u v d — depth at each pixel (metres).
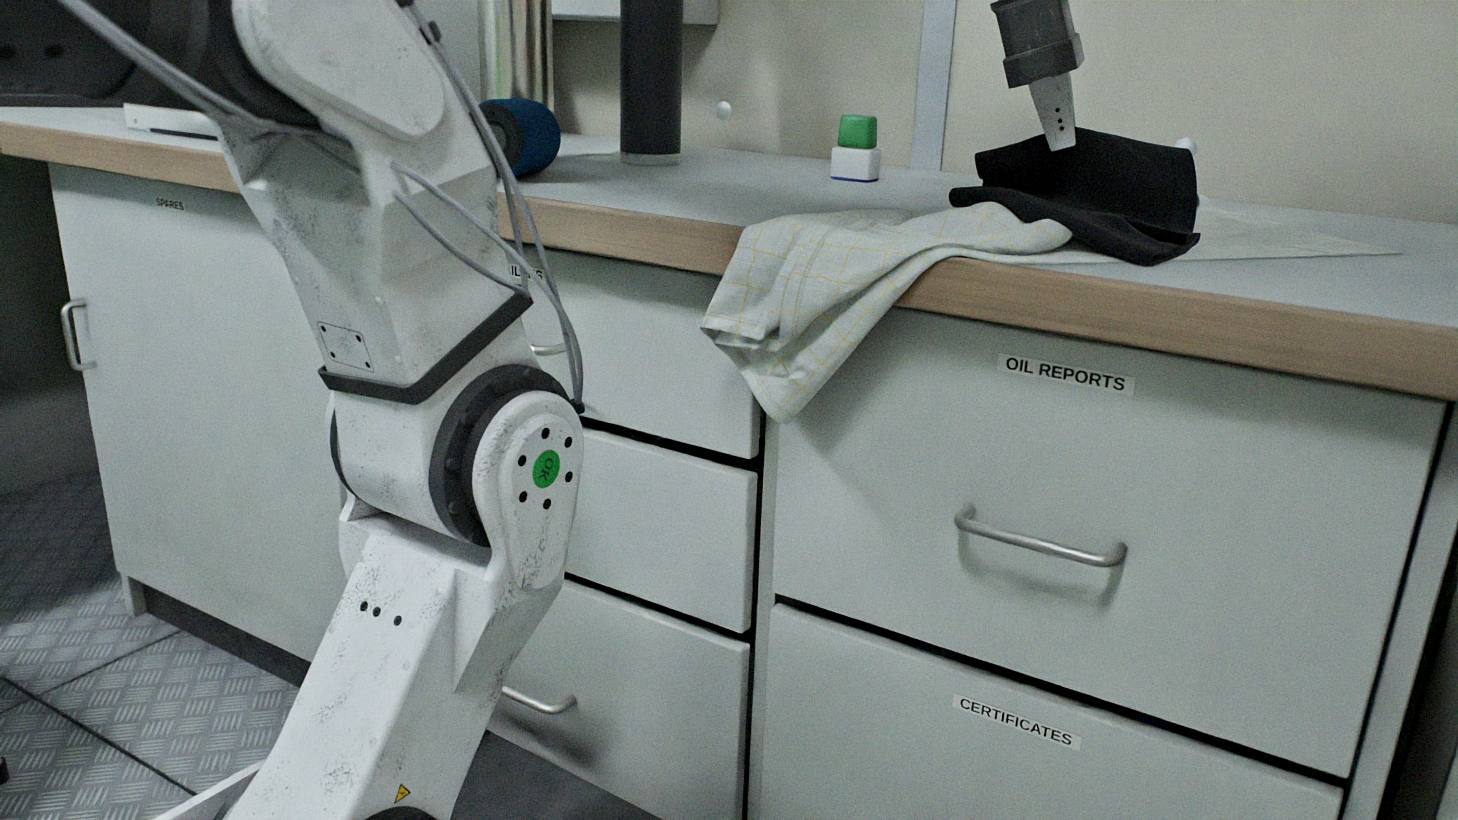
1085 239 0.876
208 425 1.462
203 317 1.402
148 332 1.478
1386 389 0.725
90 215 1.477
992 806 0.969
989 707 0.943
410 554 0.872
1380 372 0.687
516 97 1.265
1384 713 0.792
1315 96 1.144
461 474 0.807
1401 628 0.771
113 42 0.533
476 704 0.899
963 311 0.821
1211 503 0.799
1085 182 0.951
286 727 0.867
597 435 1.104
